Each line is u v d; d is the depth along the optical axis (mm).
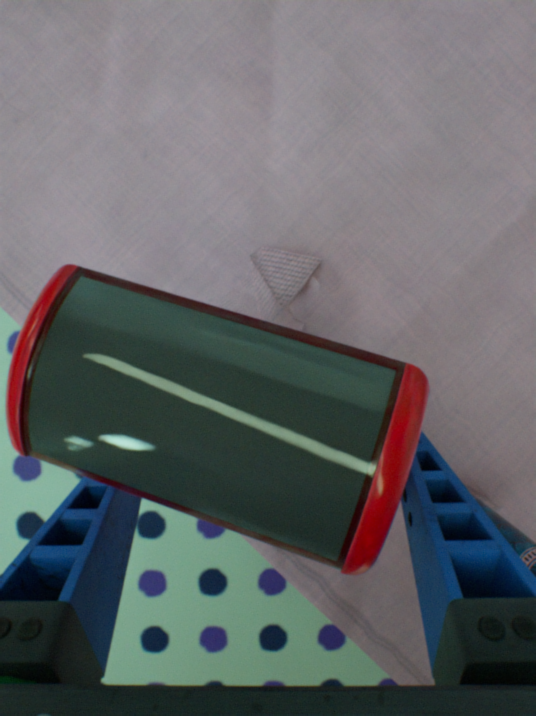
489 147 268
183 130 266
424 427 278
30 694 88
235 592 284
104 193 267
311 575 283
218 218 269
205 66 264
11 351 273
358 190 269
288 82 265
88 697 87
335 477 93
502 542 116
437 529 121
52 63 263
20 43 262
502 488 280
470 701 83
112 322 102
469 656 96
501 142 268
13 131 265
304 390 96
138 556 282
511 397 277
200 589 283
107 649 128
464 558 116
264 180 268
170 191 268
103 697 87
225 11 262
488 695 84
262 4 262
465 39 264
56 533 130
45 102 264
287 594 284
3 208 267
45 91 263
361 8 262
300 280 265
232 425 96
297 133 266
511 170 267
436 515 126
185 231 269
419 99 266
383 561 282
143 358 100
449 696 84
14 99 264
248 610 284
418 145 267
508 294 273
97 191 267
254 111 265
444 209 270
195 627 285
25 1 260
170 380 98
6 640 103
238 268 270
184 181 267
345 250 271
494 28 264
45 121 264
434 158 268
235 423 96
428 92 266
